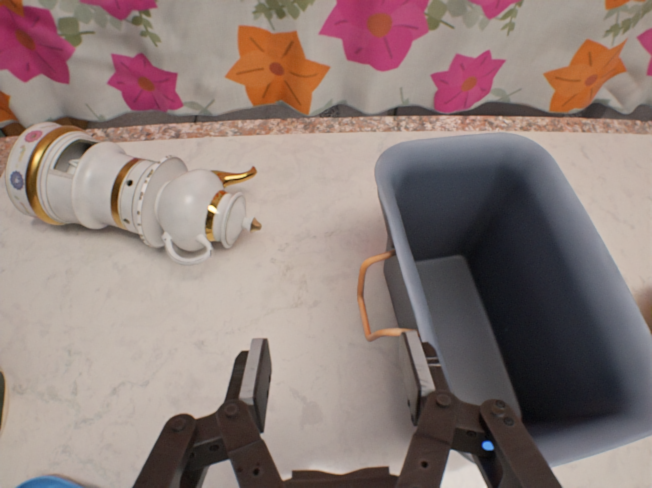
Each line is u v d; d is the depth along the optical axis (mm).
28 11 360
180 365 330
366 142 470
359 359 334
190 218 328
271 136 475
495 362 328
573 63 443
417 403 149
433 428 129
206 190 336
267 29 417
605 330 218
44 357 329
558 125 496
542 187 268
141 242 394
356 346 340
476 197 315
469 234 356
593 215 418
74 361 329
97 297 361
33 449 288
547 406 273
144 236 339
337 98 500
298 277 375
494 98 513
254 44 432
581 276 236
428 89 483
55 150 334
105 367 327
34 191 332
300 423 307
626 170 455
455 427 134
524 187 283
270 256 387
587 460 289
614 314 216
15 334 340
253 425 133
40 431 296
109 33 406
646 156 470
